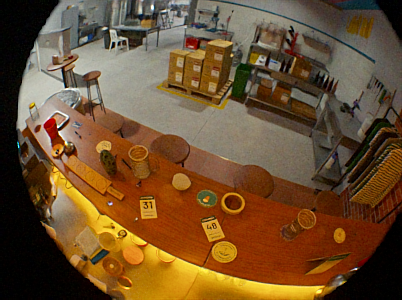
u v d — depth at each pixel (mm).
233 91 3696
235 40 5256
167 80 3554
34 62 3562
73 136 842
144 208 660
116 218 587
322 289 499
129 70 4013
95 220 672
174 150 1396
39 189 595
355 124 2092
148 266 581
